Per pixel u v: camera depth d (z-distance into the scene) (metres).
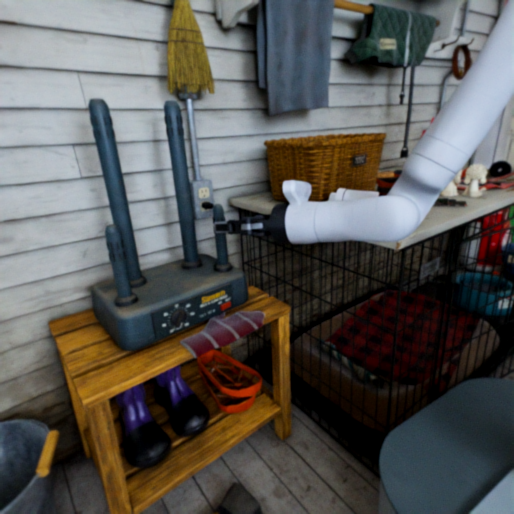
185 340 0.757
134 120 0.896
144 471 0.827
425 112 1.688
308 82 1.048
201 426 0.899
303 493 0.887
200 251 1.109
